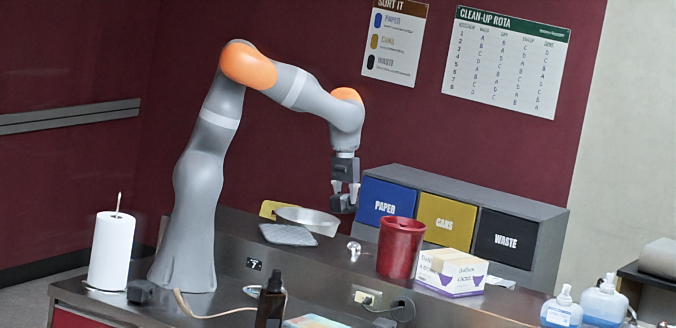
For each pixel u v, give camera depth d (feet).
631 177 26.245
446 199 26.226
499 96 27.079
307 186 28.830
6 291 27.403
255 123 29.168
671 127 25.883
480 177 27.382
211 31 29.384
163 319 17.375
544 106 26.754
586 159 26.545
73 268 29.268
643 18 25.914
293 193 28.966
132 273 18.818
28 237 27.875
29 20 26.496
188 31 29.594
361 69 28.155
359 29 28.100
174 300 18.092
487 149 27.280
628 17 26.018
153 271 18.603
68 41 27.575
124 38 29.041
